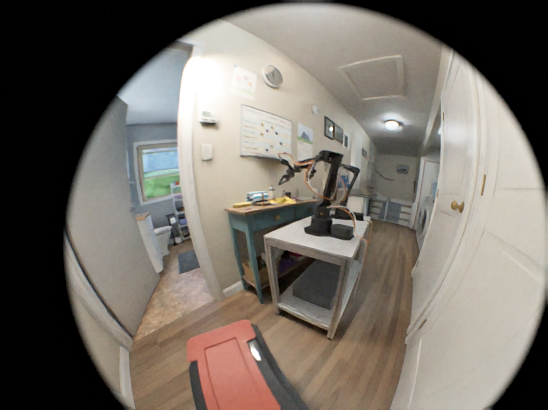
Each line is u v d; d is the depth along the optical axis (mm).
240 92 651
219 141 728
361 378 574
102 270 381
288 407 208
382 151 4073
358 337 835
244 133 834
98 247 365
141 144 1138
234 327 393
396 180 4512
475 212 349
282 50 618
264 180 1151
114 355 260
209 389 199
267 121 932
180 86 712
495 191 227
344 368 642
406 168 4105
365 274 1535
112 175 454
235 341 349
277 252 1395
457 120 440
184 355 575
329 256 599
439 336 395
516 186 127
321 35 444
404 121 1763
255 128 883
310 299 955
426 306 676
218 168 802
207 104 540
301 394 509
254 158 997
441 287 550
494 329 142
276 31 387
